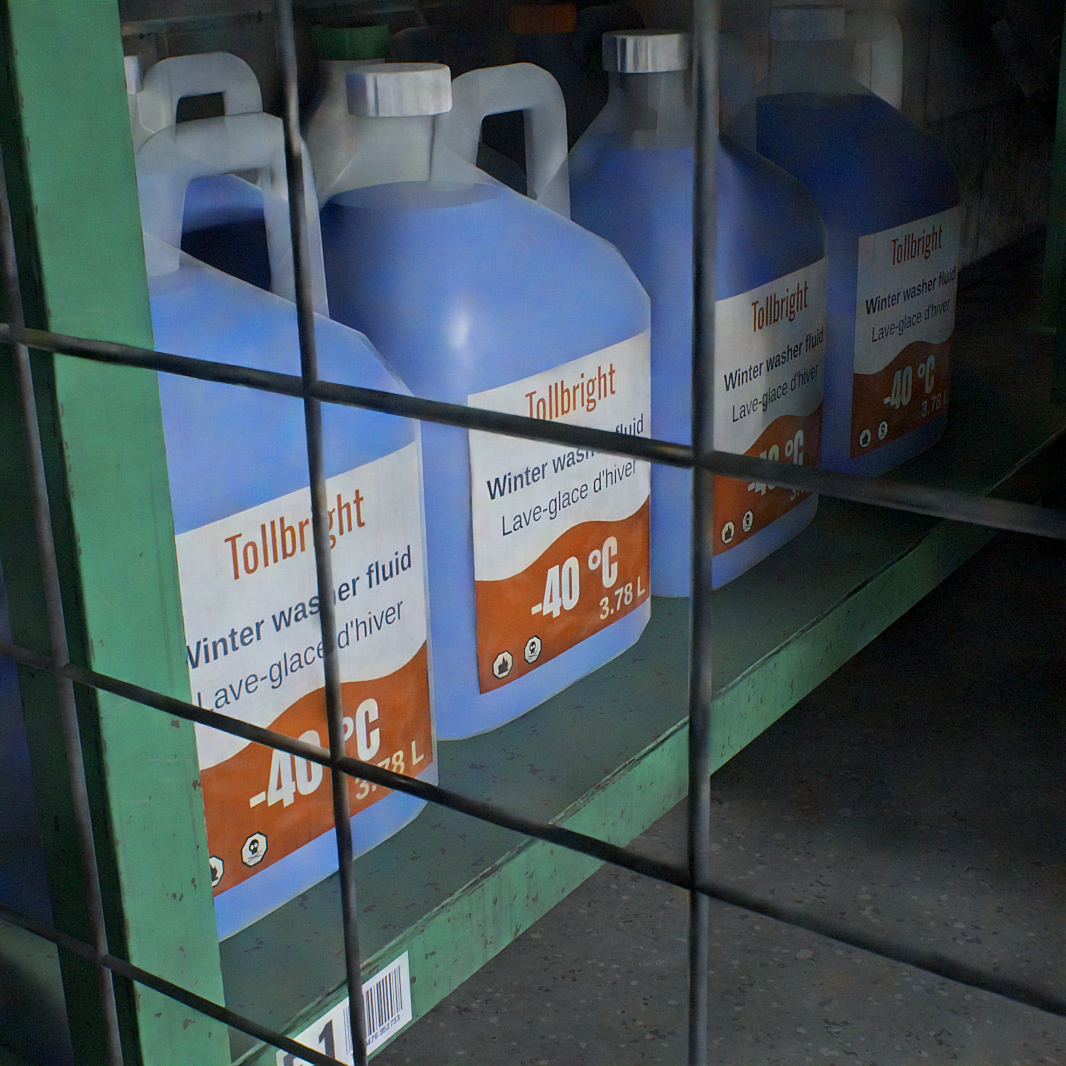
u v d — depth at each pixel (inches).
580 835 11.71
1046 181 96.19
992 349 72.79
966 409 48.31
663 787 30.22
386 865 26.30
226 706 23.18
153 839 19.66
